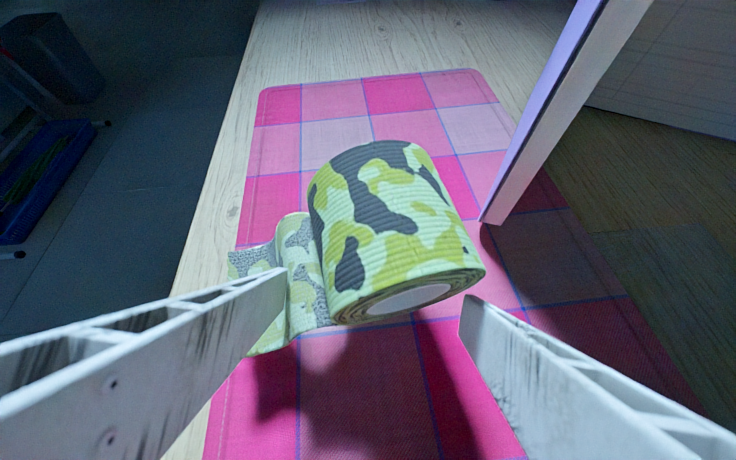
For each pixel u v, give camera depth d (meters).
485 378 0.080
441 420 0.123
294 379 0.134
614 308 0.147
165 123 1.492
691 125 0.219
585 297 0.151
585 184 0.198
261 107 0.258
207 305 0.058
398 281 0.073
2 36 1.379
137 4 2.460
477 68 0.288
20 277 1.014
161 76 1.764
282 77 0.291
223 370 0.066
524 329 0.071
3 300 0.967
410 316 0.149
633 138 0.222
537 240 0.171
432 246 0.077
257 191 0.201
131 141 1.419
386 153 0.093
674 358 0.136
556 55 0.156
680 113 0.217
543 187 0.194
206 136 1.420
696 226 0.176
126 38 2.087
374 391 0.130
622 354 0.135
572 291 0.153
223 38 2.030
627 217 0.182
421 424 0.123
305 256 0.111
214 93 1.636
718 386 0.129
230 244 0.181
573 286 0.154
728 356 0.136
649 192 0.192
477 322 0.090
